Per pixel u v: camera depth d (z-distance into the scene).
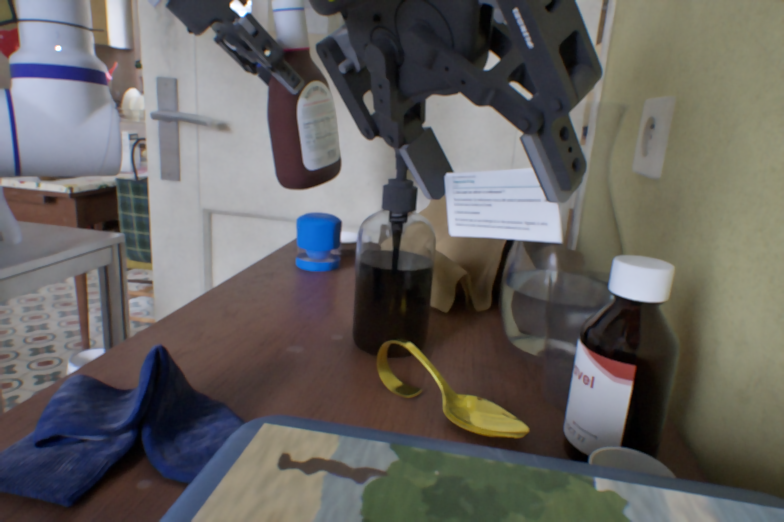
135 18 4.576
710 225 0.406
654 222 0.536
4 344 2.401
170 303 1.173
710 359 0.382
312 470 0.163
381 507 0.150
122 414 0.328
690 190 0.453
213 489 0.153
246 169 1.071
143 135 4.192
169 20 1.025
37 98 0.990
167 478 0.307
